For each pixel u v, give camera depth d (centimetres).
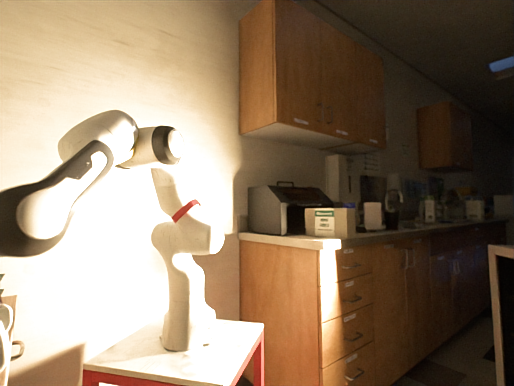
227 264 160.0
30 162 108.1
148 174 135.5
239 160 169.2
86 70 121.5
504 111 487.1
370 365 138.4
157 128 72.0
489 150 526.1
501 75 359.3
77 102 118.8
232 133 167.1
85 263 117.5
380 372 143.6
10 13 106.9
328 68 174.6
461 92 404.8
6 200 36.5
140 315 129.7
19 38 108.2
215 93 161.4
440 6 230.8
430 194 343.3
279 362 136.2
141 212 132.6
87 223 118.7
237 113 170.2
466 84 378.5
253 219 160.8
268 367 142.1
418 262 177.9
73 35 119.3
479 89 394.9
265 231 151.5
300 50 159.2
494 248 132.6
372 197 259.7
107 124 60.9
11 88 105.9
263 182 179.8
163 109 141.9
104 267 121.7
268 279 144.5
